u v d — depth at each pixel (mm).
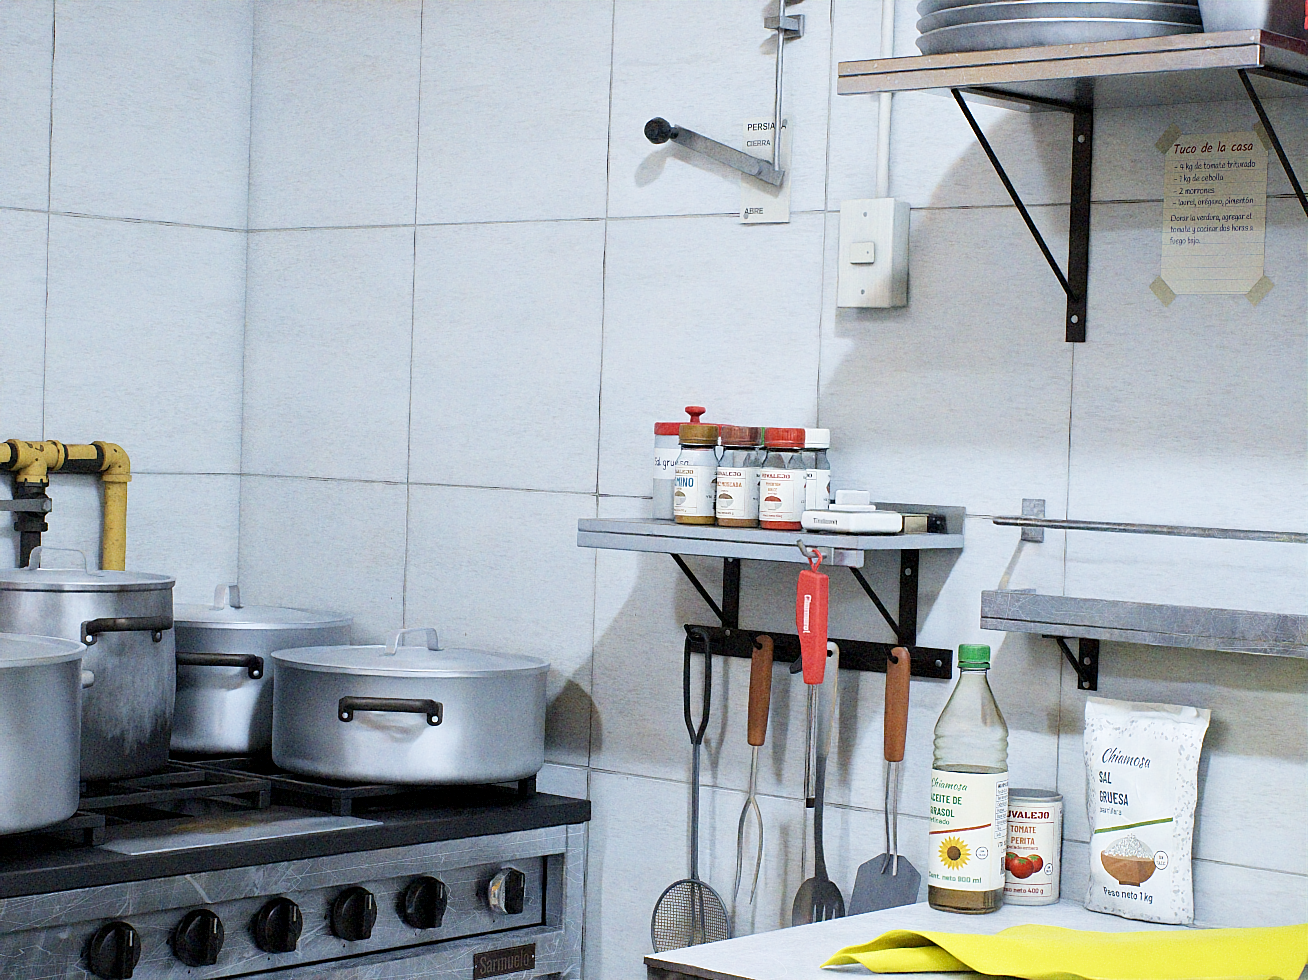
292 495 3594
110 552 3463
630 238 3197
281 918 2859
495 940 3086
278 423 3613
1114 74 2377
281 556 3609
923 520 2878
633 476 3193
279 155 3613
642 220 3185
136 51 3506
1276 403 2637
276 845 2819
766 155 3054
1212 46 2313
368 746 3023
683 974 2398
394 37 3466
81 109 3444
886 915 2661
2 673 2573
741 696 3083
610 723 3216
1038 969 2357
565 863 3168
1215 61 2311
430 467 3420
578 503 3252
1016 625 2735
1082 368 2783
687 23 3138
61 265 3431
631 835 3194
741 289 3084
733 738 3090
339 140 3534
